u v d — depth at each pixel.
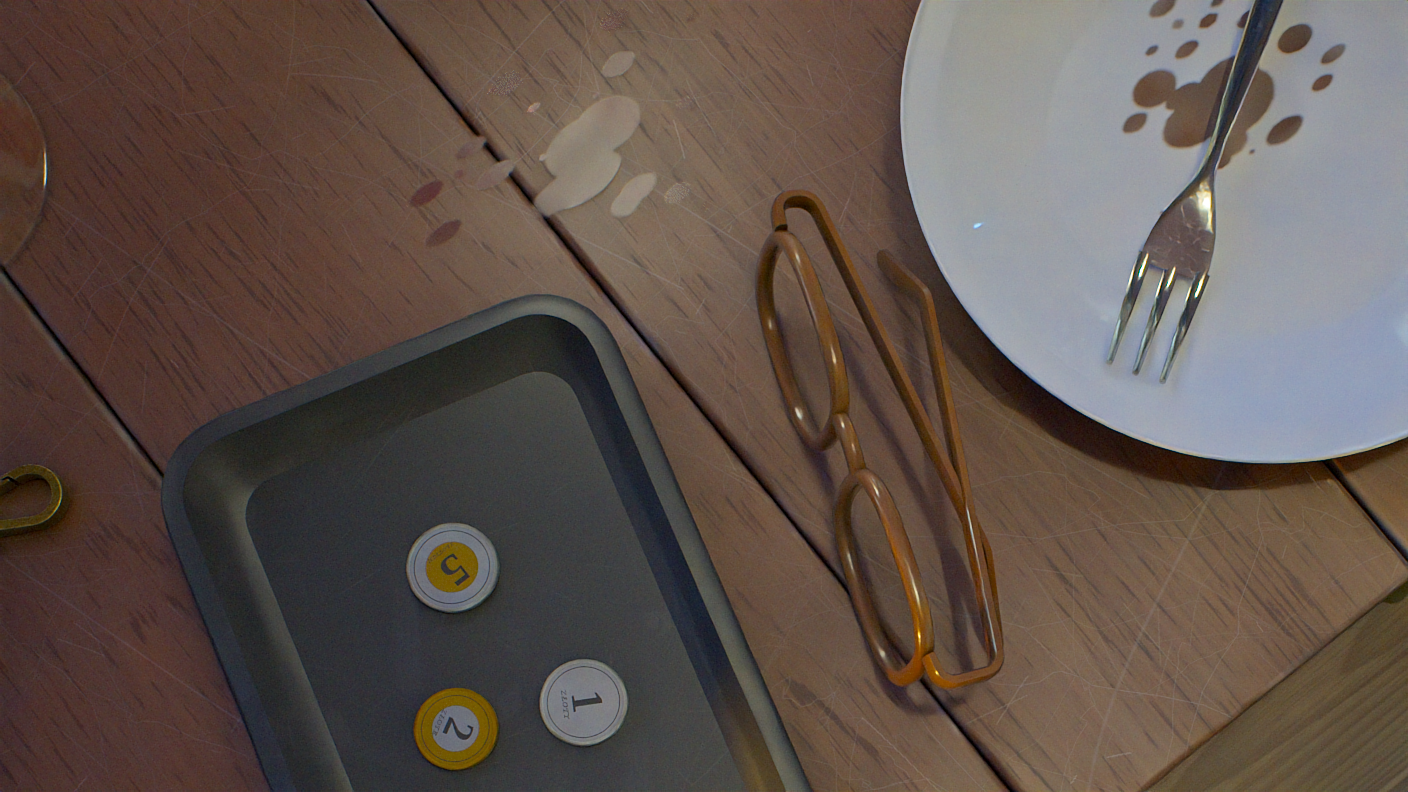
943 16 0.416
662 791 0.407
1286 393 0.413
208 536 0.405
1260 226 0.426
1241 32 0.432
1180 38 0.431
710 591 0.403
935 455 0.396
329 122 0.430
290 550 0.412
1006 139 0.423
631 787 0.407
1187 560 0.421
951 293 0.428
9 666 0.410
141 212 0.425
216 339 0.422
